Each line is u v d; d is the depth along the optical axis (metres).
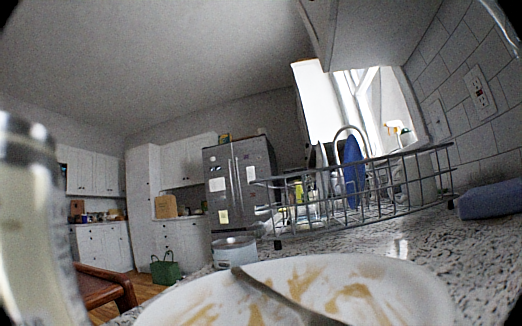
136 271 2.683
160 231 2.592
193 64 2.193
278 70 2.612
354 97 1.372
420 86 0.461
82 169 2.376
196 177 2.866
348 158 0.545
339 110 1.498
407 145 0.645
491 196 0.122
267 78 2.783
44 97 1.602
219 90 2.911
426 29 0.323
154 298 0.154
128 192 2.835
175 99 2.899
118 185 3.139
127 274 2.489
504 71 0.114
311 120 1.541
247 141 2.265
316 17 0.465
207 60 2.177
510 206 0.087
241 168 2.237
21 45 0.616
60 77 1.479
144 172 2.803
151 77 2.220
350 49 0.459
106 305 1.365
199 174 2.860
